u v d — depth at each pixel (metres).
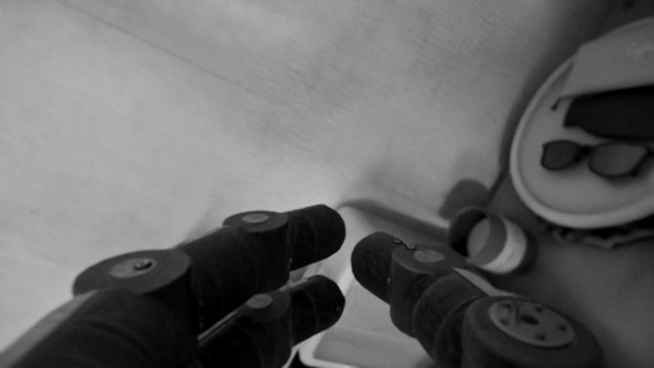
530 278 0.509
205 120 0.499
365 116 0.555
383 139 0.577
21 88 0.432
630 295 0.394
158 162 0.504
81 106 0.455
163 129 0.489
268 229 0.102
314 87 0.519
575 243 0.470
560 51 0.598
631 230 0.408
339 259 0.498
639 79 0.406
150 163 0.501
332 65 0.514
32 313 0.537
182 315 0.074
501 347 0.069
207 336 0.099
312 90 0.520
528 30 0.570
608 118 0.435
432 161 0.614
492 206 0.620
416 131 0.586
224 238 0.093
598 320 0.413
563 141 0.477
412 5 0.511
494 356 0.069
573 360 0.065
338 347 0.518
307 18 0.483
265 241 0.102
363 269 0.128
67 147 0.468
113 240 0.528
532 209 0.491
